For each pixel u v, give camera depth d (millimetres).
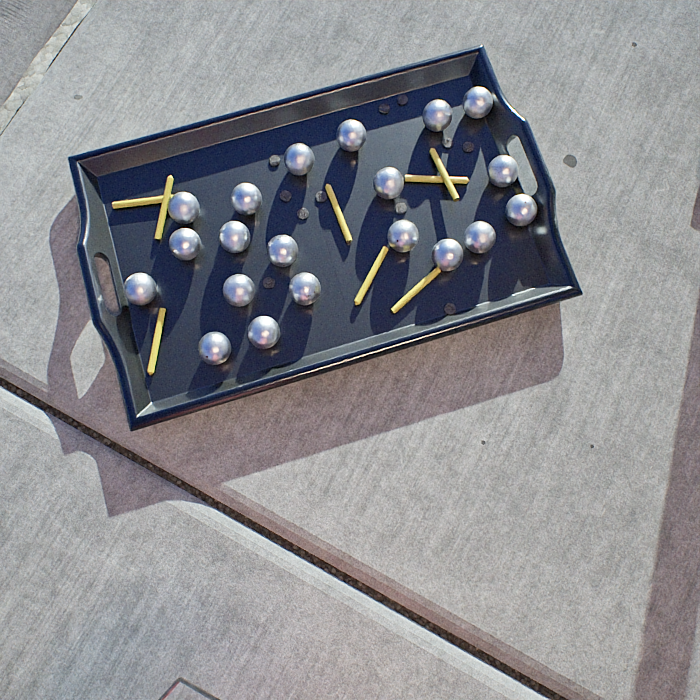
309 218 993
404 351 961
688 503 915
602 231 1004
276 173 1009
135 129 1039
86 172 994
